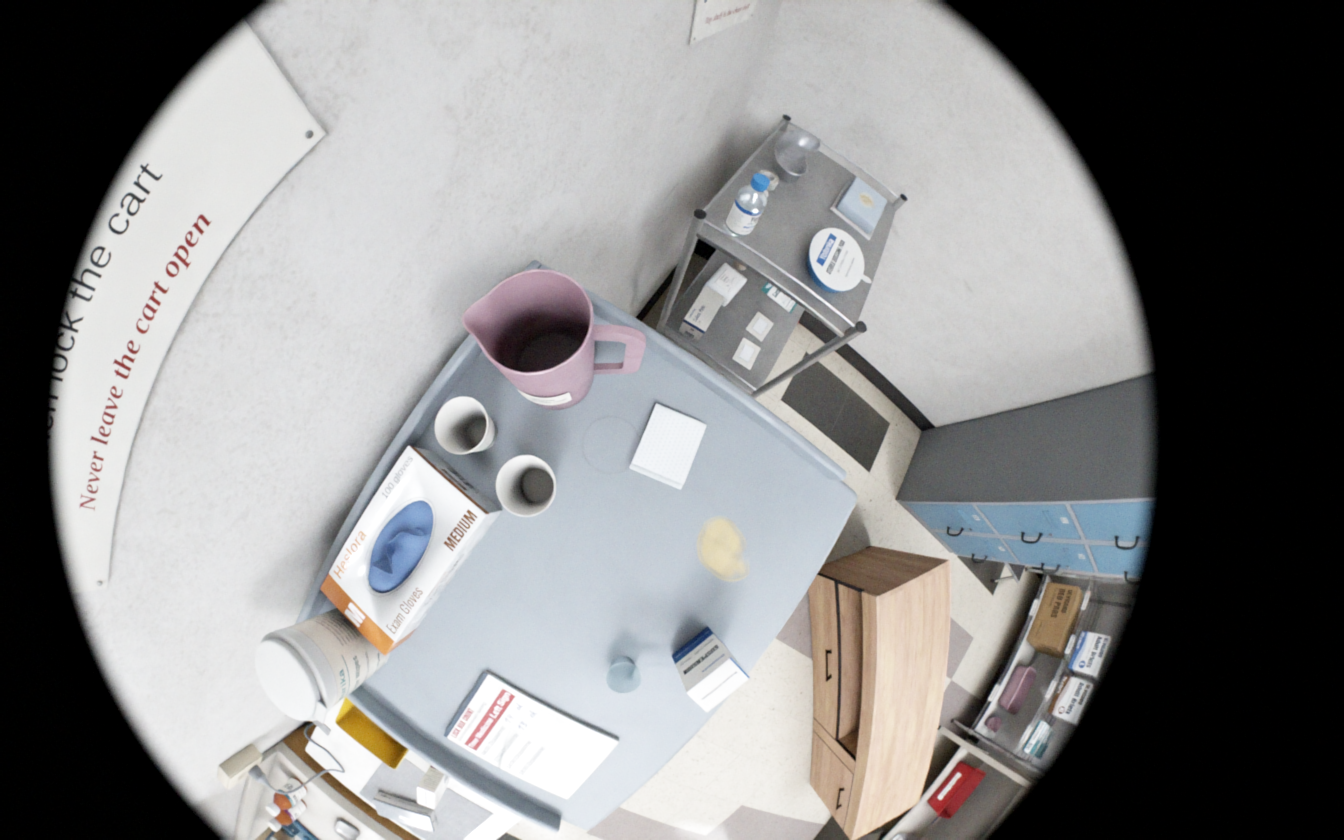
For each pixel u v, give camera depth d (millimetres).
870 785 804
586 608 423
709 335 1214
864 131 622
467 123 243
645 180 649
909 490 1382
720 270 1206
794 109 701
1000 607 1346
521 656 414
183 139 65
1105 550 430
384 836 466
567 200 480
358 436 402
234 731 324
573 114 342
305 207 176
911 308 1025
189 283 122
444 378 430
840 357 1551
